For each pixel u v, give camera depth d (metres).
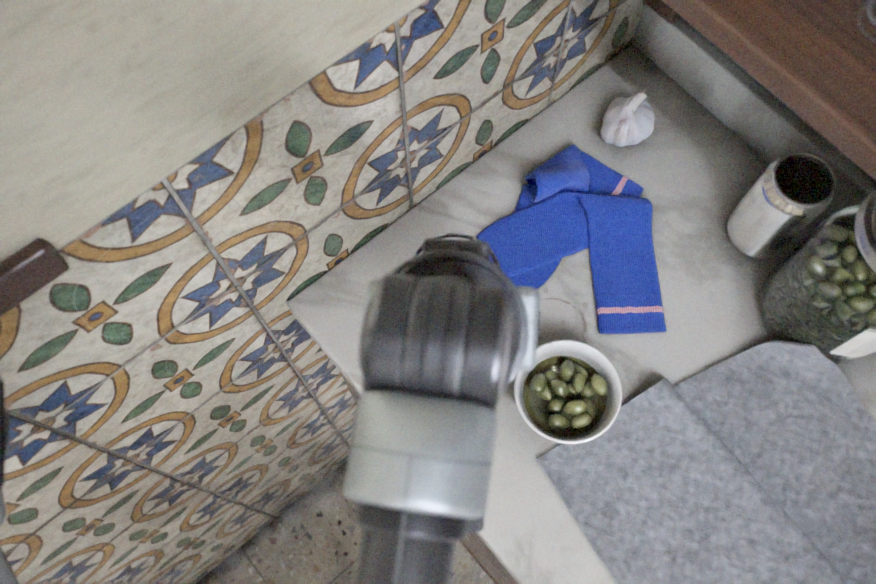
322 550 1.592
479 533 0.741
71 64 0.408
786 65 0.486
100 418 0.738
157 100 0.471
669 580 0.720
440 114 0.735
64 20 0.386
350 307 0.816
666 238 0.840
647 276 0.821
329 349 0.801
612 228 0.833
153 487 0.980
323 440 1.387
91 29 0.400
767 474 0.751
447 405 0.258
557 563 0.728
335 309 0.815
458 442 0.251
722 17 0.499
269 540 1.600
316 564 1.583
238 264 0.692
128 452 0.844
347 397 1.276
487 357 0.255
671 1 0.522
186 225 0.591
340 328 0.808
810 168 0.760
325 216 0.735
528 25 0.718
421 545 0.249
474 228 0.845
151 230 0.566
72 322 0.587
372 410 0.258
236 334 0.801
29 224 0.477
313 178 0.666
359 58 0.578
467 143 0.828
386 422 0.253
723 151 0.875
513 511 0.745
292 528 1.607
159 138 0.497
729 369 0.785
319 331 0.807
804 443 0.760
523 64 0.774
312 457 1.428
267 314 0.815
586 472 0.754
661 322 0.804
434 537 0.248
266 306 0.798
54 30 0.386
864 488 0.747
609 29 0.852
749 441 0.761
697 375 0.785
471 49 0.681
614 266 0.825
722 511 0.732
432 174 0.828
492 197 0.858
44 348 0.588
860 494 0.745
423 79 0.664
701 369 0.790
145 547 1.152
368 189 0.752
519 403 0.738
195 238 0.613
